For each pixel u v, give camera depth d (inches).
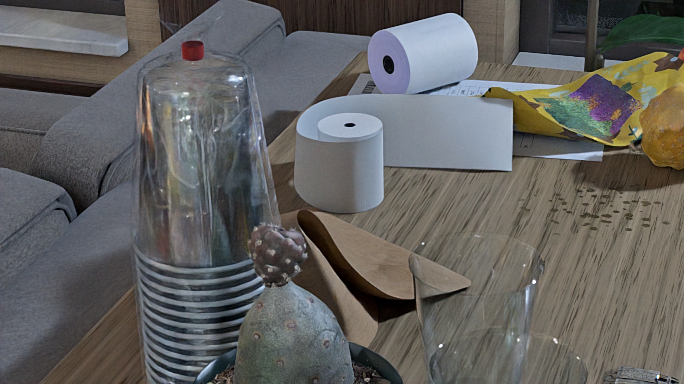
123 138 49.45
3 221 43.13
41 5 89.42
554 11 79.65
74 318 40.44
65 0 88.65
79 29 85.24
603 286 35.92
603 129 45.40
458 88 49.34
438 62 47.80
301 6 78.35
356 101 42.81
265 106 55.71
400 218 39.86
